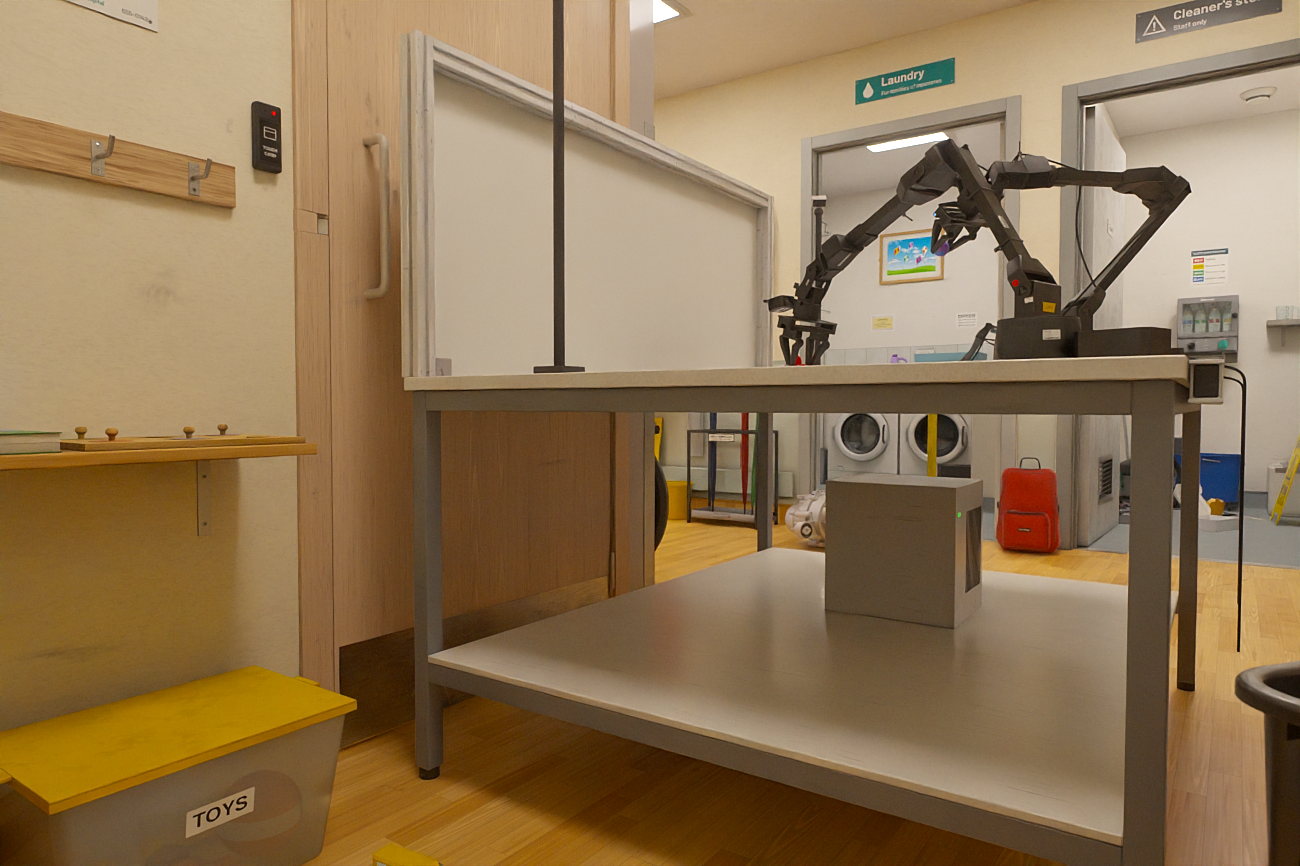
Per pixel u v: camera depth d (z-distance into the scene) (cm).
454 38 180.6
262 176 145.8
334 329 158.0
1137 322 587.1
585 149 189.1
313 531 153.9
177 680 135.7
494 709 184.3
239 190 142.5
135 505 130.0
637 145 198.9
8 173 115.8
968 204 175.2
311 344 152.8
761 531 260.0
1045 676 136.9
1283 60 339.0
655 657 147.1
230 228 141.4
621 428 230.5
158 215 131.9
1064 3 384.1
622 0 227.1
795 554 249.2
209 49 137.9
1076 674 138.0
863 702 124.8
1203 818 135.9
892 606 172.8
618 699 126.0
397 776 151.0
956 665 142.7
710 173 228.4
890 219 158.8
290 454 125.4
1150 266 581.7
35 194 118.4
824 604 186.4
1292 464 477.5
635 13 234.0
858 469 688.0
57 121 120.4
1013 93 397.9
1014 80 397.5
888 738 111.3
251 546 145.5
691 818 135.7
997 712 120.8
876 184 715.6
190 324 136.3
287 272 150.0
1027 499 380.2
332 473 158.3
